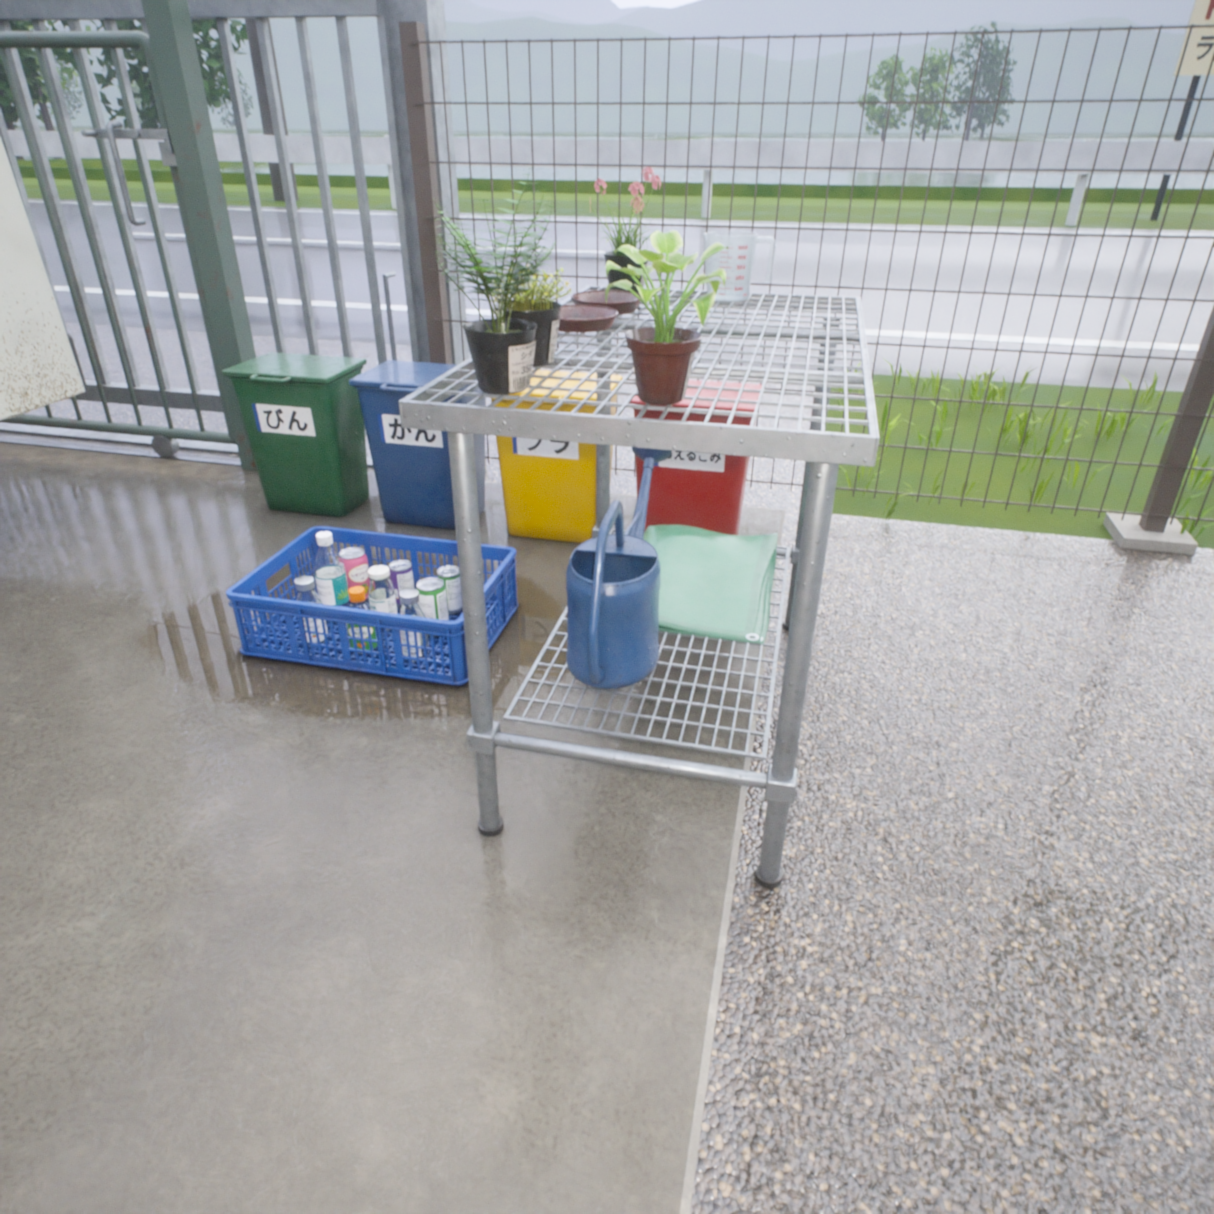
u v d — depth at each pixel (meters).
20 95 2.613
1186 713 1.692
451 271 2.495
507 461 2.289
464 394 1.051
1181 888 1.301
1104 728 1.647
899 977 1.160
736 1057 1.058
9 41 2.402
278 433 2.414
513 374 1.029
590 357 1.227
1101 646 1.910
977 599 2.098
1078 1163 0.956
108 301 2.730
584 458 2.231
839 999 1.130
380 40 2.308
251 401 2.381
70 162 2.540
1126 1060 1.061
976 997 1.134
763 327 1.445
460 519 1.122
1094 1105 1.012
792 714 1.143
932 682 1.780
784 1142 0.971
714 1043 1.074
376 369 2.366
